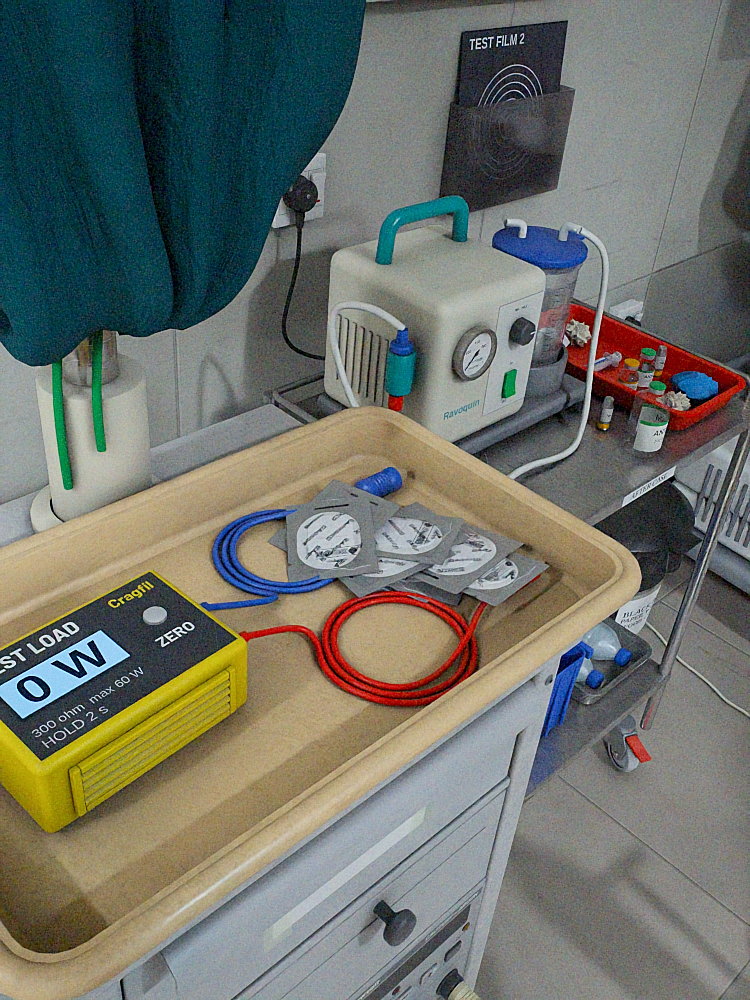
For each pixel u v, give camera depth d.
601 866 1.725
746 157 2.158
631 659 1.780
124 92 0.527
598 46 1.613
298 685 0.671
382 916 0.777
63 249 0.583
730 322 2.526
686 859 1.751
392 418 0.887
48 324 0.587
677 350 1.492
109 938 0.471
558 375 1.360
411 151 1.426
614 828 1.792
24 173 0.537
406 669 0.691
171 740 0.594
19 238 0.541
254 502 0.831
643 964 1.584
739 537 2.154
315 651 0.699
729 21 1.852
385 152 1.391
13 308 0.571
